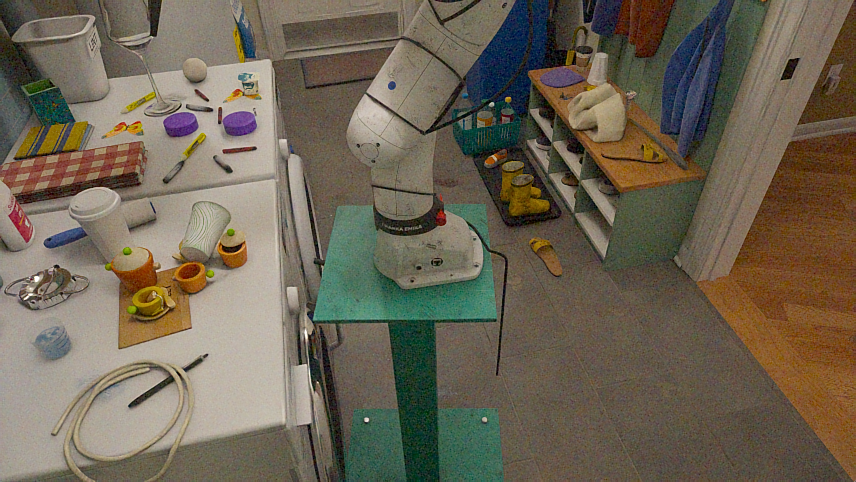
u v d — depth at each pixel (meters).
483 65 3.222
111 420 0.919
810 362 2.126
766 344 2.186
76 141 1.514
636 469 1.845
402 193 0.999
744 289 2.405
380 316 1.056
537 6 3.046
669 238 2.452
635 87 2.637
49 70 1.635
